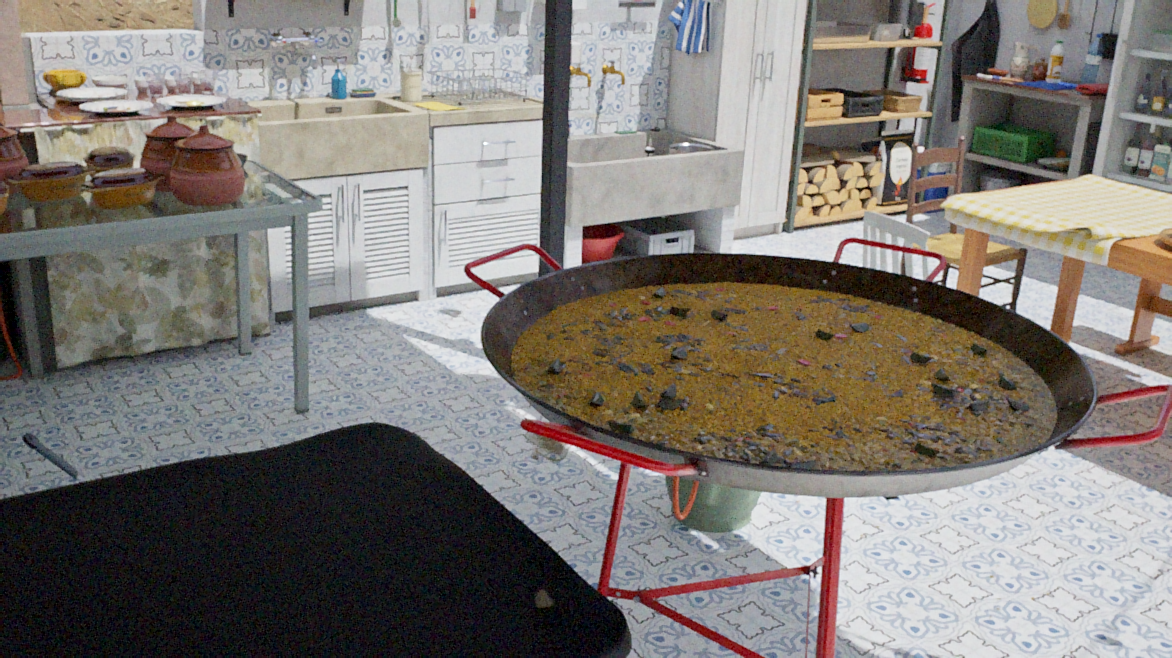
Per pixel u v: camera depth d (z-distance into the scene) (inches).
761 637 111.76
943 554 128.21
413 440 84.51
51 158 155.52
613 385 80.17
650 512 134.88
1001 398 80.80
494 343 83.42
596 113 241.77
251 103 196.32
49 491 74.05
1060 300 191.33
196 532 70.39
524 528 72.23
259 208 142.90
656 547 127.30
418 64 214.91
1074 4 270.14
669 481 131.79
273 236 184.86
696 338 89.30
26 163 146.20
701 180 228.28
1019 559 127.75
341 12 203.36
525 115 204.65
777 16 239.69
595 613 63.82
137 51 185.28
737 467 64.87
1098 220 159.38
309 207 146.56
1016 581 123.29
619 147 244.07
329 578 66.16
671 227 240.66
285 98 202.30
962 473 66.08
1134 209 167.30
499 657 59.71
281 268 187.39
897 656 109.57
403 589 65.40
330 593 64.69
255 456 80.69
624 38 239.83
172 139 146.82
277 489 76.11
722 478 66.63
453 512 74.13
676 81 247.92
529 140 207.12
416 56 214.16
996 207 163.38
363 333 188.65
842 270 103.62
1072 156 255.73
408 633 61.38
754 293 101.64
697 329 91.78
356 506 74.38
